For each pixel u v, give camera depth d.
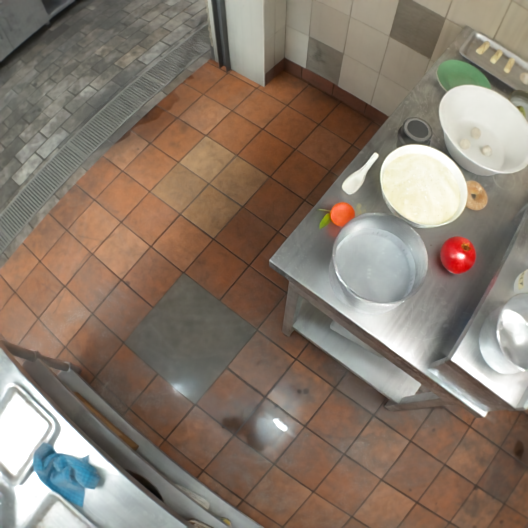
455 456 1.722
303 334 1.677
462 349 0.833
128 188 2.158
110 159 2.219
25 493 0.931
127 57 2.477
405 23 1.609
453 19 1.426
